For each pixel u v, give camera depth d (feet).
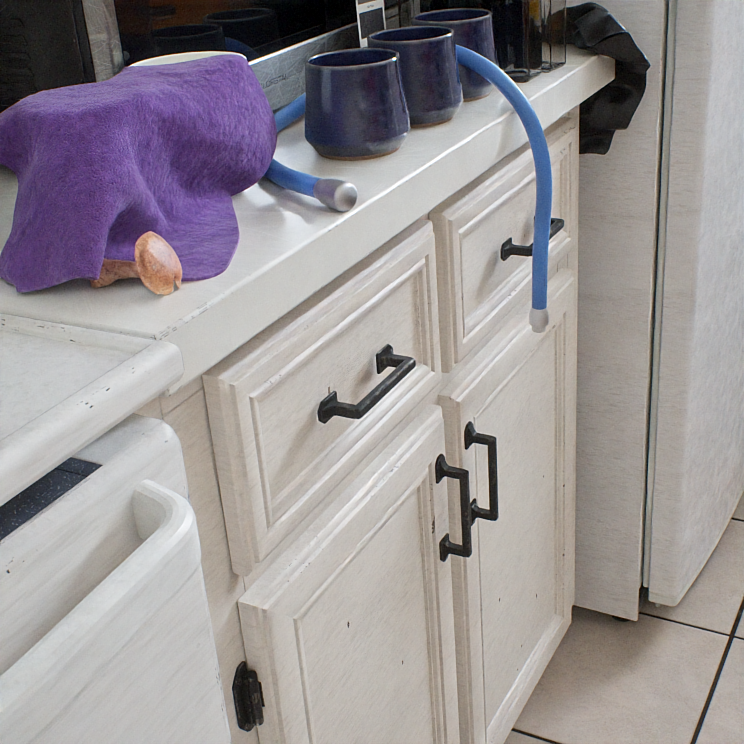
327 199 2.579
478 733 4.208
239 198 2.748
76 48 2.771
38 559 1.750
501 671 4.426
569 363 4.514
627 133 4.549
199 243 2.440
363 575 3.169
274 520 2.638
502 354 3.825
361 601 3.184
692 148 4.458
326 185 2.584
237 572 2.613
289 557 2.801
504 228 3.725
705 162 4.484
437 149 3.021
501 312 3.746
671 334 4.844
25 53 2.848
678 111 4.423
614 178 4.657
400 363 2.964
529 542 4.493
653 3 4.284
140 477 1.946
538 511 4.536
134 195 2.292
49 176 2.233
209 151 2.554
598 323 4.980
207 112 2.503
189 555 1.830
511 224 3.776
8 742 1.487
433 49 3.143
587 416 5.214
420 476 3.371
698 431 5.155
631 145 4.563
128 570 1.715
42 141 2.277
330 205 2.586
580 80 3.869
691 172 4.501
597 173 4.684
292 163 3.002
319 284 2.501
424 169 2.887
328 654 3.049
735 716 5.096
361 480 3.105
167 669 2.108
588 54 4.033
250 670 2.730
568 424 4.631
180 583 1.814
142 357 1.908
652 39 4.343
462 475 3.421
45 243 2.232
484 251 3.600
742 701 5.178
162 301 2.169
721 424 5.468
